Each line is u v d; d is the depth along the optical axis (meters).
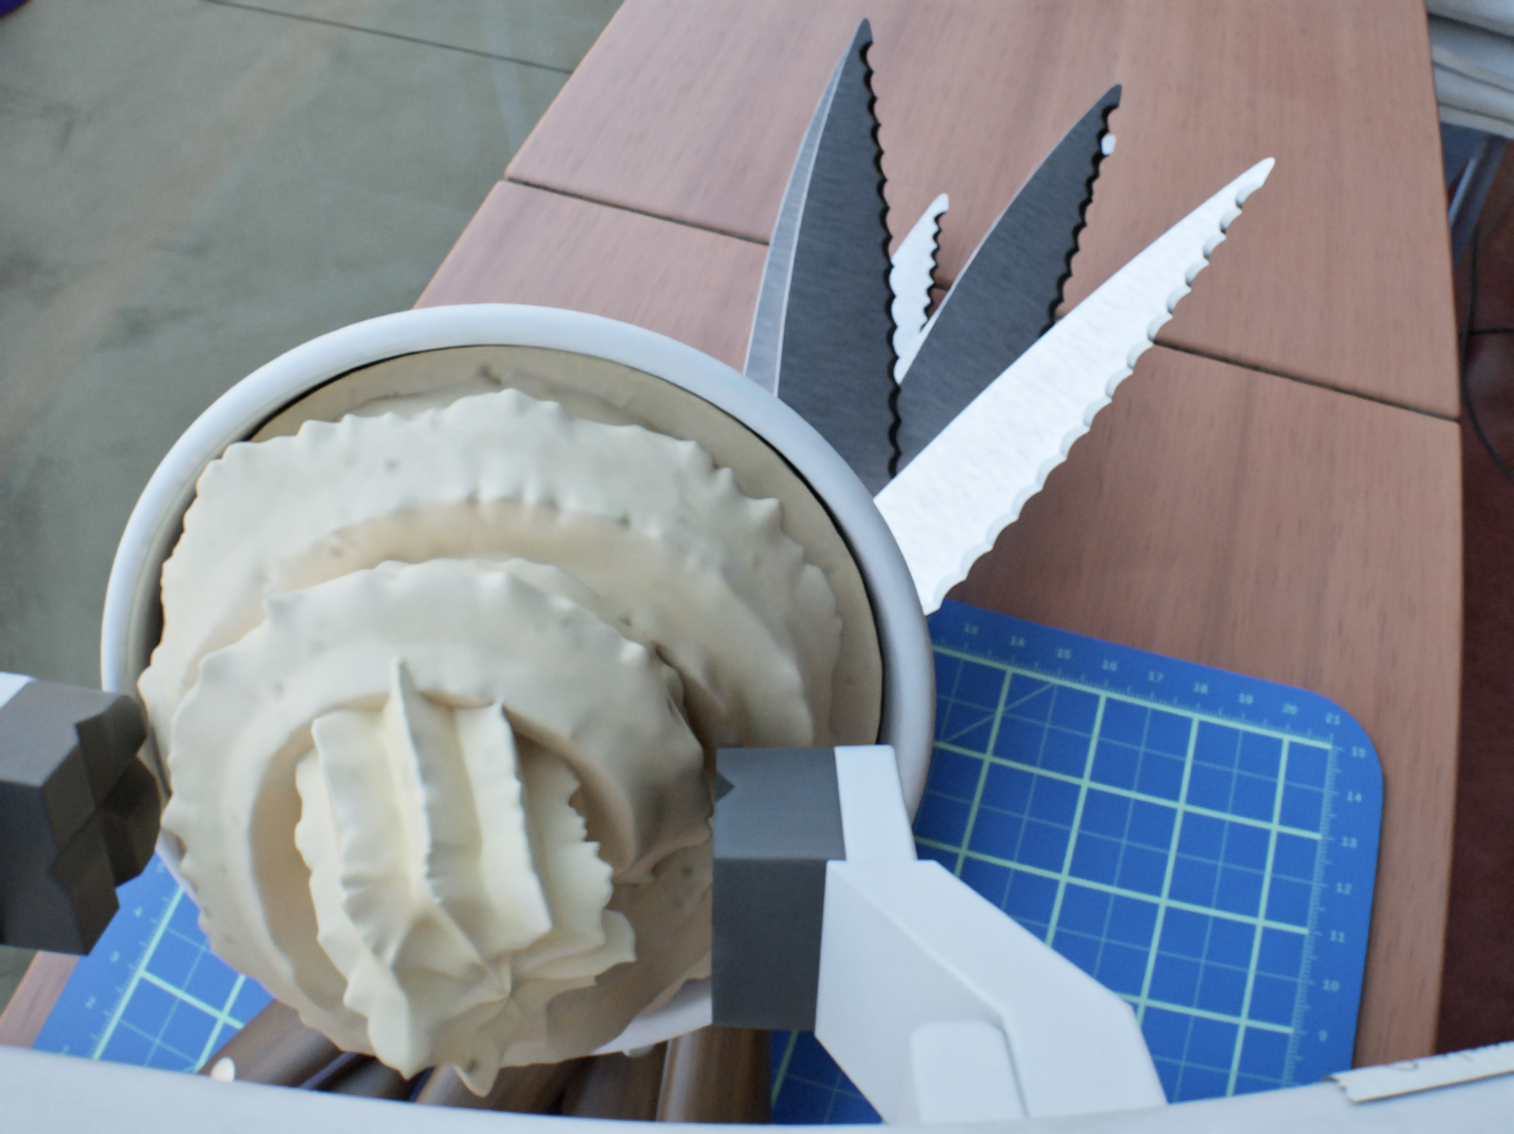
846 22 0.481
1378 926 0.262
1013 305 0.297
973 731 0.294
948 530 0.237
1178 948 0.257
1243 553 0.332
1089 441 0.356
